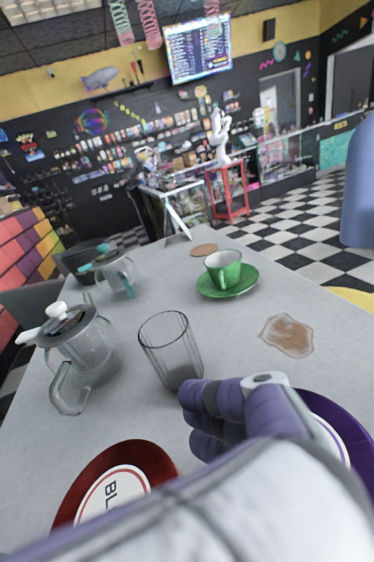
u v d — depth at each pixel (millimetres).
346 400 241
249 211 3977
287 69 4893
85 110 4139
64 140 4285
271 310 389
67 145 4331
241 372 304
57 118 4129
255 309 402
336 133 4090
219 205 4025
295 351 308
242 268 512
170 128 4677
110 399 325
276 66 4817
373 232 1960
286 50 4743
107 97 4151
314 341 313
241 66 4625
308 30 4703
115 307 546
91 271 678
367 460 118
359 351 283
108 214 5092
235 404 66
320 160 4231
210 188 3600
